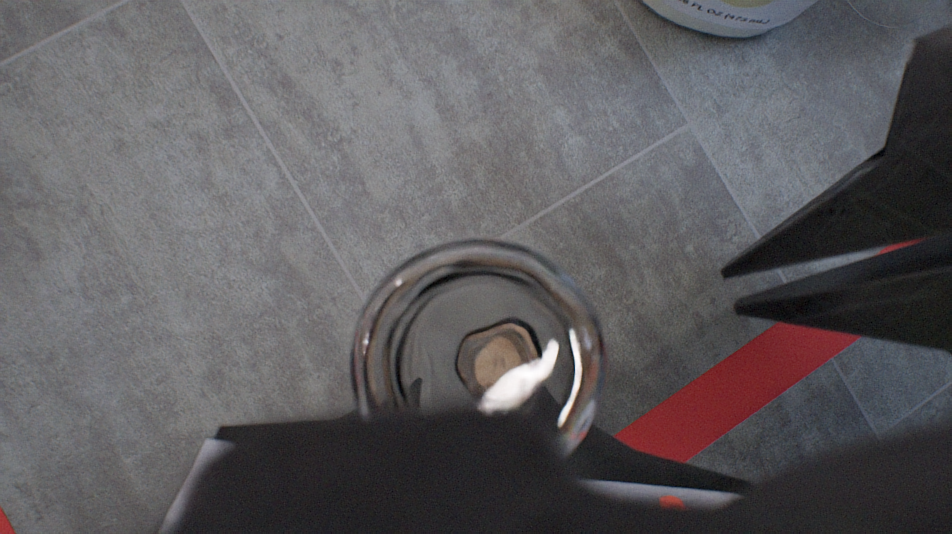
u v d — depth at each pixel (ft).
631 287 1.098
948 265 0.496
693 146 1.127
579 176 1.100
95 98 1.020
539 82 1.103
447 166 1.076
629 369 1.088
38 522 0.971
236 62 1.048
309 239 1.043
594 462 0.495
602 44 1.120
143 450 0.994
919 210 0.492
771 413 1.111
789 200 1.141
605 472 0.485
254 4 1.058
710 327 1.109
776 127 1.147
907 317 0.517
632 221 1.106
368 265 1.051
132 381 0.999
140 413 0.997
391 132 1.069
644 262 1.103
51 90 1.013
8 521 0.965
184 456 1.000
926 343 0.514
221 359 1.016
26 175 1.001
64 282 0.997
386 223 1.059
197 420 1.006
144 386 1.000
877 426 1.132
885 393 1.137
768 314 0.585
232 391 1.015
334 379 1.033
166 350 1.007
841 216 0.526
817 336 1.129
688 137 1.127
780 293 0.585
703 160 1.127
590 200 1.100
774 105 1.149
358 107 1.066
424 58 1.083
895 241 0.508
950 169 0.473
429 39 1.087
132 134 1.023
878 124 1.170
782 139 1.147
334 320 1.039
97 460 0.986
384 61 1.076
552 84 1.106
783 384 1.116
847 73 1.169
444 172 1.075
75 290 0.998
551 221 1.090
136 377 1.000
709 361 1.105
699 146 1.128
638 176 1.112
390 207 1.061
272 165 1.044
